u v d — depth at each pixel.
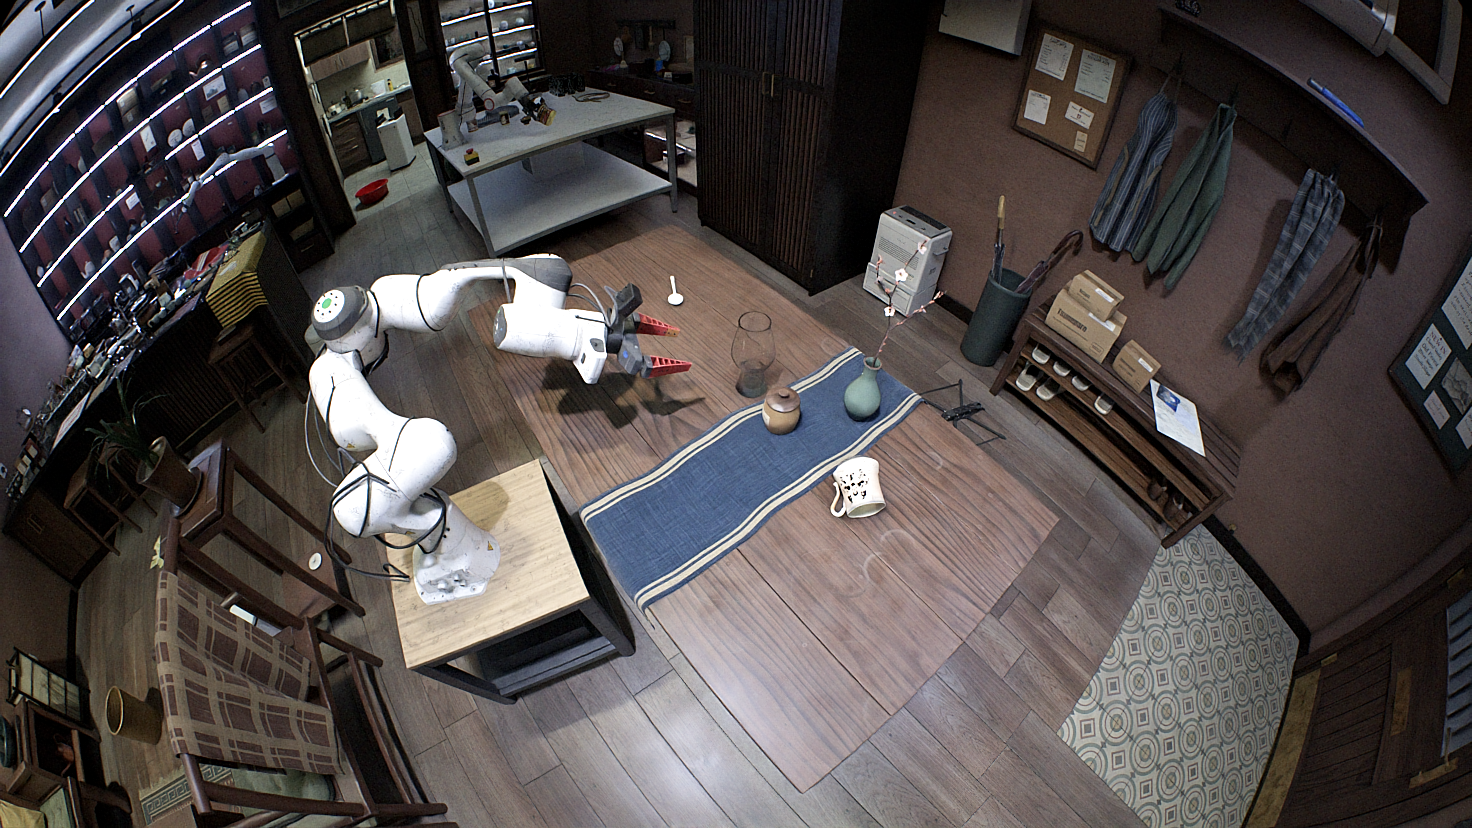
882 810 1.073
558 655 1.219
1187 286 1.313
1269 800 0.674
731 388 1.046
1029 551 0.807
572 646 1.238
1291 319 0.914
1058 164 1.531
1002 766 1.120
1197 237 1.108
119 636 0.938
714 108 2.192
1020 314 2.094
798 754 0.607
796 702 0.657
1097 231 1.477
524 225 2.563
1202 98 0.868
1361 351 0.695
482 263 0.757
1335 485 0.920
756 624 0.735
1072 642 1.354
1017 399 2.062
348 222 3.303
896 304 2.366
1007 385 2.117
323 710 0.727
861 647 0.710
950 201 2.080
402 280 0.743
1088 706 1.202
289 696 0.696
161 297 1.276
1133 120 1.154
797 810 1.086
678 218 3.013
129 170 1.184
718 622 0.736
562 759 1.152
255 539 0.883
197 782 0.276
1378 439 0.686
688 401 1.021
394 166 4.182
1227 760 0.927
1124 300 1.595
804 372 1.081
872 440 0.964
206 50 1.245
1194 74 0.828
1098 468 1.819
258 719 0.520
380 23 2.285
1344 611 0.888
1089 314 1.541
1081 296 1.557
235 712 0.465
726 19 1.743
